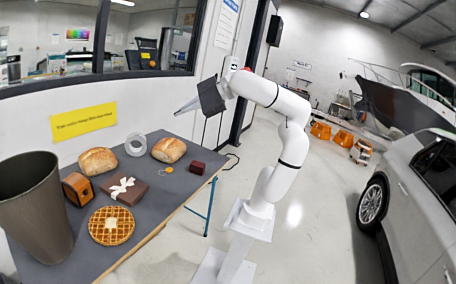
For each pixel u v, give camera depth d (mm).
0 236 339
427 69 2849
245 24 2145
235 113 2951
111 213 549
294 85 7954
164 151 937
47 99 555
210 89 574
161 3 3753
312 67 7340
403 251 777
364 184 2668
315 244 1434
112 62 4564
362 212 1739
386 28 5123
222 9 1549
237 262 874
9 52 1959
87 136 829
